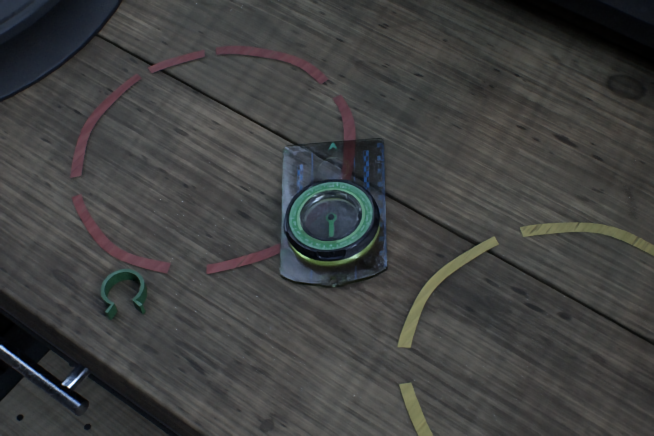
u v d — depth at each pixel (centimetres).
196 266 86.7
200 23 98.7
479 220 85.9
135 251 87.9
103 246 88.3
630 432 76.4
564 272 83.0
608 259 83.1
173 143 92.6
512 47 93.7
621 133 88.4
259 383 81.3
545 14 95.1
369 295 83.8
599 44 92.9
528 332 80.9
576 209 85.5
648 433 76.2
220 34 97.8
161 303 85.4
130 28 99.3
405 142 90.2
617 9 87.1
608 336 80.1
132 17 100.0
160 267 86.8
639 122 88.7
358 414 79.3
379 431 78.5
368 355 81.4
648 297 81.2
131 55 97.8
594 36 93.4
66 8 100.7
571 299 81.9
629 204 85.2
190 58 96.7
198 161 91.5
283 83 94.4
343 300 83.9
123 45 98.5
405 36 95.5
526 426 77.5
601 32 93.5
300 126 92.1
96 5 100.5
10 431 141.7
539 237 84.6
